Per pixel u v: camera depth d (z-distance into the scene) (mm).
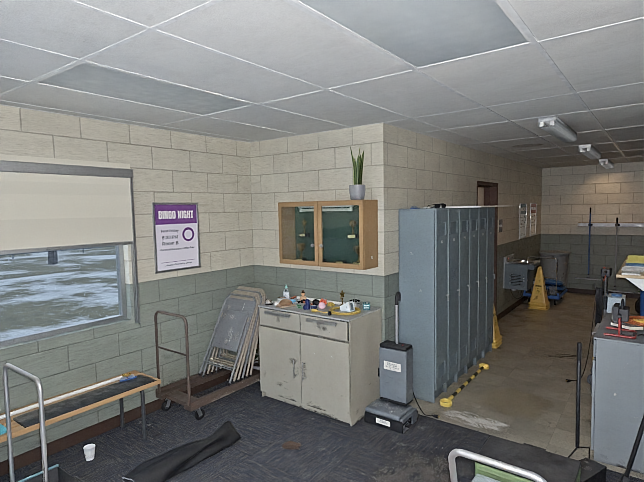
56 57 2175
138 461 3312
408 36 1975
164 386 4157
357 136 4124
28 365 3292
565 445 3427
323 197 4414
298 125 4011
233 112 3433
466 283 4735
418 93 2965
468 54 2227
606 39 2078
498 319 7128
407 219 4194
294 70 2422
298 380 4058
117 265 3912
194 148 4384
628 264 3472
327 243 4401
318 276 4530
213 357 4541
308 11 1699
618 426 3123
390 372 3818
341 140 4234
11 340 3261
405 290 4265
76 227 3485
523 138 5071
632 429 3076
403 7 1689
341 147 4240
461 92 2965
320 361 3884
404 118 3789
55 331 3494
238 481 3040
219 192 4651
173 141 4193
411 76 2576
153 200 4047
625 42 2125
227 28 1852
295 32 1905
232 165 4781
